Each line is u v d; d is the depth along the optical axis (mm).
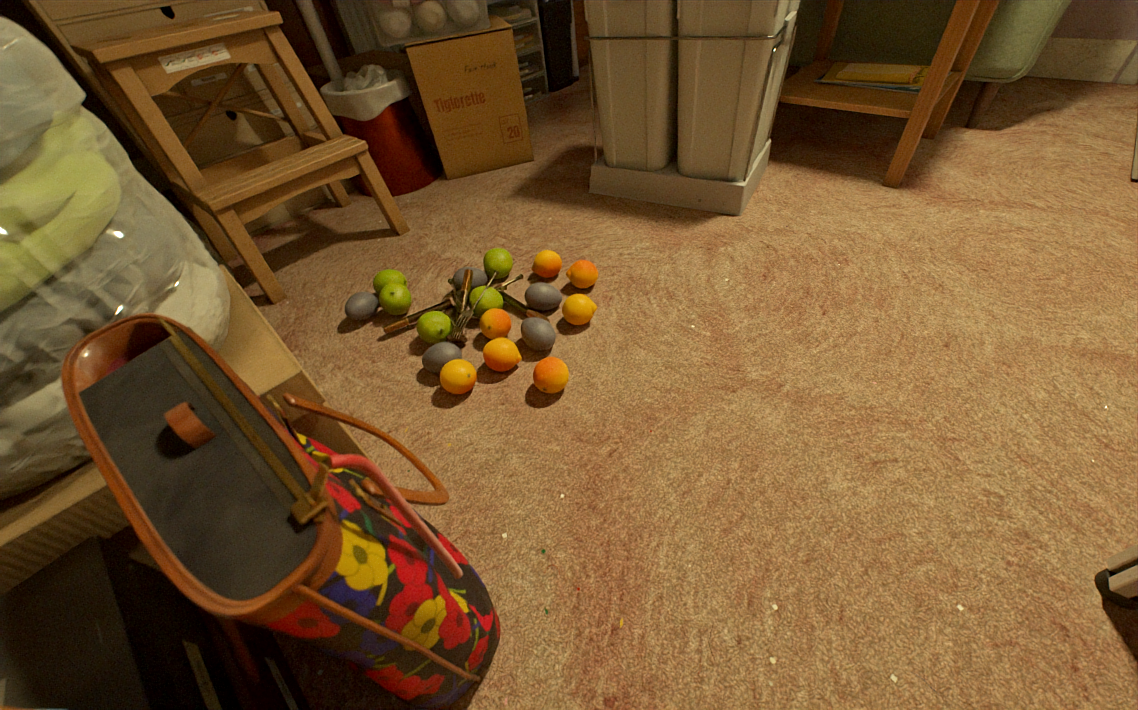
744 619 502
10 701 307
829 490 598
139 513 250
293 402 382
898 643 473
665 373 773
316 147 1050
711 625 501
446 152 1390
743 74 919
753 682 461
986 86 1269
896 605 497
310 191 1365
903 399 688
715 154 1069
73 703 302
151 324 336
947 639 471
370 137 1299
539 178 1394
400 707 475
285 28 1693
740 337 817
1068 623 471
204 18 986
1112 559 483
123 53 794
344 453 579
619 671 479
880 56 1348
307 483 266
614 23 970
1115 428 621
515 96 1349
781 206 1132
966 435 635
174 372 308
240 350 516
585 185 1327
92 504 399
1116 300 792
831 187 1177
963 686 443
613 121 1133
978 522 551
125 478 262
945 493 580
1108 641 457
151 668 326
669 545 567
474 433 721
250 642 477
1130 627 464
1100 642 457
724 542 563
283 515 254
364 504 324
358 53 1835
